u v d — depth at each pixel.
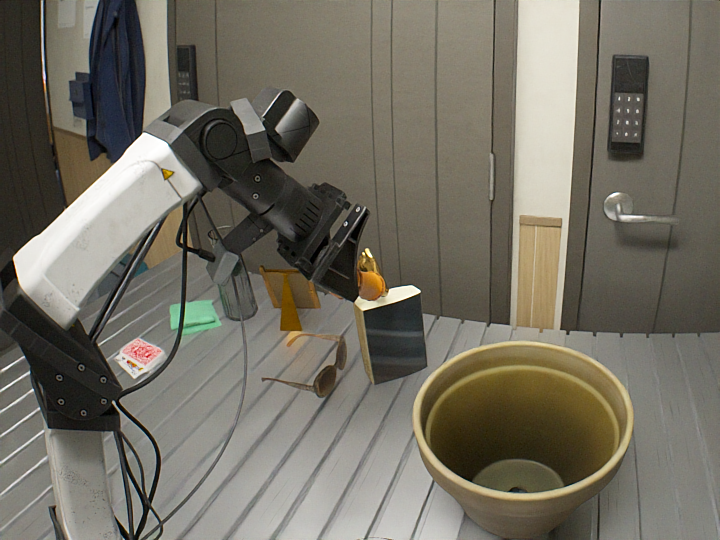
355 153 0.983
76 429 0.150
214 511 0.303
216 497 0.334
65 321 0.177
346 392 0.611
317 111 0.988
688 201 0.872
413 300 0.677
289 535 0.309
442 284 0.989
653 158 0.874
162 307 0.715
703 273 0.884
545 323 1.011
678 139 0.861
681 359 0.720
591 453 0.427
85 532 0.111
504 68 0.898
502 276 0.956
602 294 0.927
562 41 0.926
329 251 0.406
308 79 0.982
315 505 0.371
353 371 0.668
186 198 0.295
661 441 0.519
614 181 0.893
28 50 1.203
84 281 0.205
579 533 0.364
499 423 0.500
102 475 0.158
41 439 0.250
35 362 0.137
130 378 0.483
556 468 0.469
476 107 0.922
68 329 0.180
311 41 0.969
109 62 1.025
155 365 0.538
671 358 0.720
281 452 0.451
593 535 0.366
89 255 0.214
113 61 1.040
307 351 0.700
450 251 0.974
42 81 1.298
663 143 0.867
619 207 0.868
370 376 0.646
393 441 0.519
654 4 0.838
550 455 0.482
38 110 1.271
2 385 0.285
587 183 0.898
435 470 0.317
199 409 0.482
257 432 0.476
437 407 0.438
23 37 1.168
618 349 0.761
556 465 0.471
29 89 1.216
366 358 0.643
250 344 0.683
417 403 0.401
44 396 0.141
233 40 1.010
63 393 0.150
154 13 1.117
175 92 1.066
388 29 0.934
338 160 0.994
